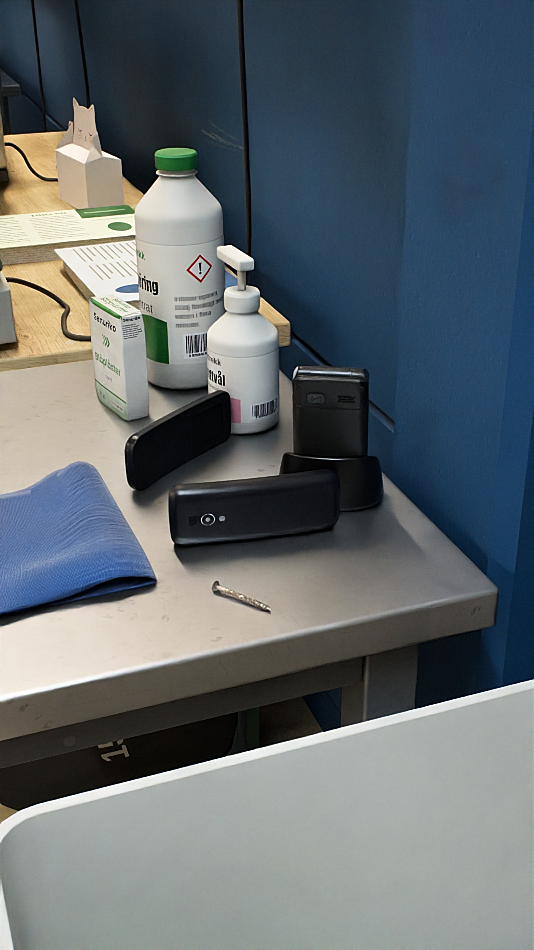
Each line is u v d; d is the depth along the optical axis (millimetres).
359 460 864
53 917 647
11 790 968
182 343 1075
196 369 1091
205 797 653
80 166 2037
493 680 891
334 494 835
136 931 675
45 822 620
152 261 1044
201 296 1059
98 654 713
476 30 738
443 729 699
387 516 873
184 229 1024
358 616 750
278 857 692
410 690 849
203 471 945
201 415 960
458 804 730
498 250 757
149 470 915
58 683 687
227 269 1748
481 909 780
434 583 786
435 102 806
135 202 2152
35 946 642
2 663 706
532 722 725
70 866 638
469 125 766
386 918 749
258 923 709
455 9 759
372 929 748
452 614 774
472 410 829
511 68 706
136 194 2213
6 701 676
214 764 650
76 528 832
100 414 1053
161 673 708
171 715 784
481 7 728
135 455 892
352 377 821
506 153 728
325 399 832
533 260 731
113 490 915
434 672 973
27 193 2227
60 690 686
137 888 662
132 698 709
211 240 1044
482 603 779
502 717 713
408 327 909
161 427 915
